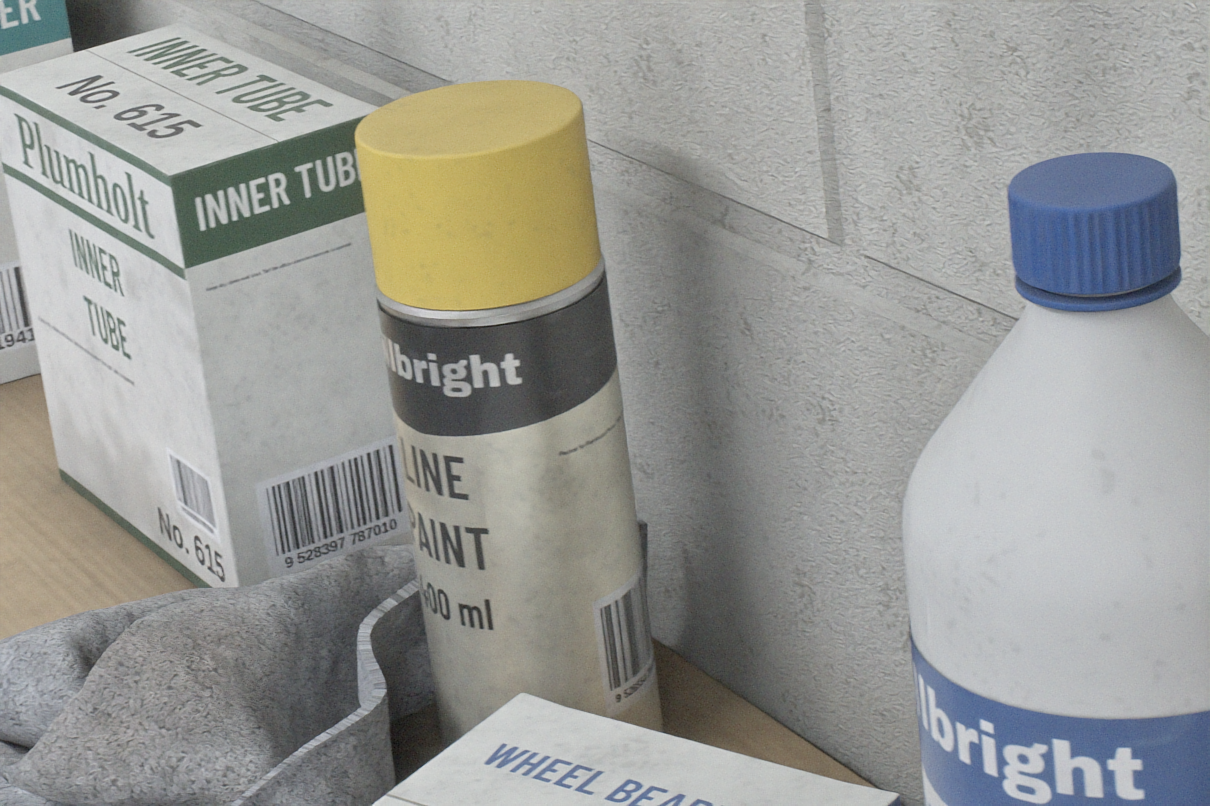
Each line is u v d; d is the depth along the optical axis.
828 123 0.832
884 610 0.868
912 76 0.786
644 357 0.957
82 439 1.147
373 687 0.895
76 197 1.079
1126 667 0.600
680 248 0.918
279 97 1.052
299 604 0.935
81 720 0.897
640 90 0.915
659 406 0.957
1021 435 0.612
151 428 1.074
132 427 1.092
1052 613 0.602
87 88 1.098
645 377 0.960
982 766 0.627
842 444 0.864
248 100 1.055
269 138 1.012
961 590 0.617
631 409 0.975
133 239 1.040
